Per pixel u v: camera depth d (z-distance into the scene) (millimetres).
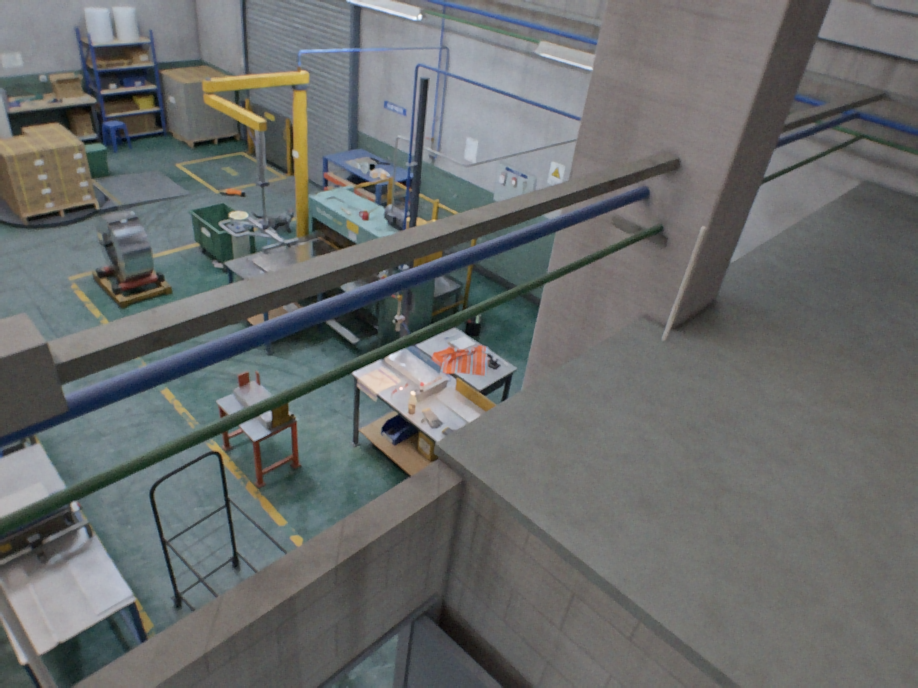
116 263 7471
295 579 1727
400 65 8619
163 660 1505
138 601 4440
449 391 5363
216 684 1635
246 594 1673
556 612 1995
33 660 1119
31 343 1078
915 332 3162
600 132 2820
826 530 2008
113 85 11172
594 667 1954
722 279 3099
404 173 9057
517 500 1980
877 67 4882
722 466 2204
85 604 3488
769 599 1773
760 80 2287
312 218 7422
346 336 6997
